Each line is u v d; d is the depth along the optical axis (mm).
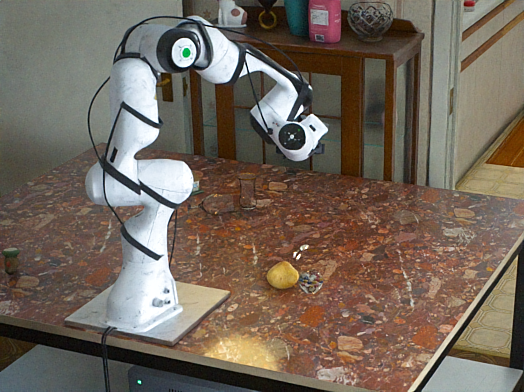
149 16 4189
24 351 4550
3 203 3717
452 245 3382
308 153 3115
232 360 2781
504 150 6625
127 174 2804
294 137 2994
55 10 4313
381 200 3706
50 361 3985
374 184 3836
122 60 2738
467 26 5527
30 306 3052
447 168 4193
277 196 3746
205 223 3549
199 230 3500
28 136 4604
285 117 3036
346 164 3965
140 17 4203
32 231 3507
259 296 3092
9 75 4510
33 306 3052
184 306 3009
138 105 2741
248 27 4065
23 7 4356
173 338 2852
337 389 2688
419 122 4150
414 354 2799
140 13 4196
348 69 3813
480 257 3304
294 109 3032
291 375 2723
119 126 2765
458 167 5882
